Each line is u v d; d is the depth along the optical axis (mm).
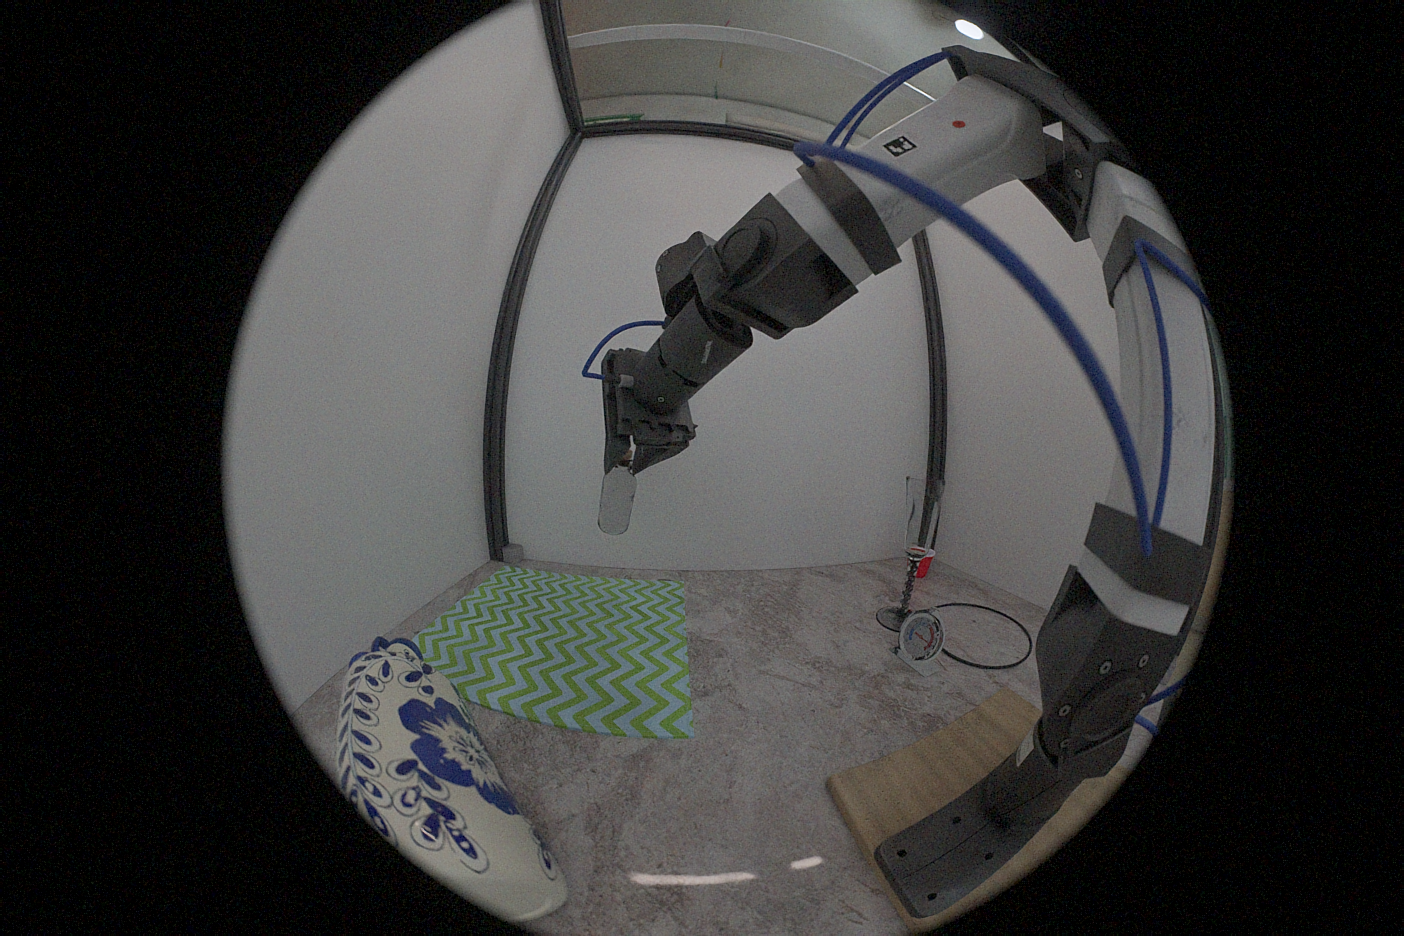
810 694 214
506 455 429
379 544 169
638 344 454
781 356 492
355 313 106
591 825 74
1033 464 323
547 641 246
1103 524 58
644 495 472
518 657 209
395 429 200
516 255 374
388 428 189
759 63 702
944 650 241
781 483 507
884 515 546
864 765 120
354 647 92
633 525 473
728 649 285
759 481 500
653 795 109
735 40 161
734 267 147
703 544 493
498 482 409
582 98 854
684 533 487
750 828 88
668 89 926
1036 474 316
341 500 119
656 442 273
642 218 433
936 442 529
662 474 475
